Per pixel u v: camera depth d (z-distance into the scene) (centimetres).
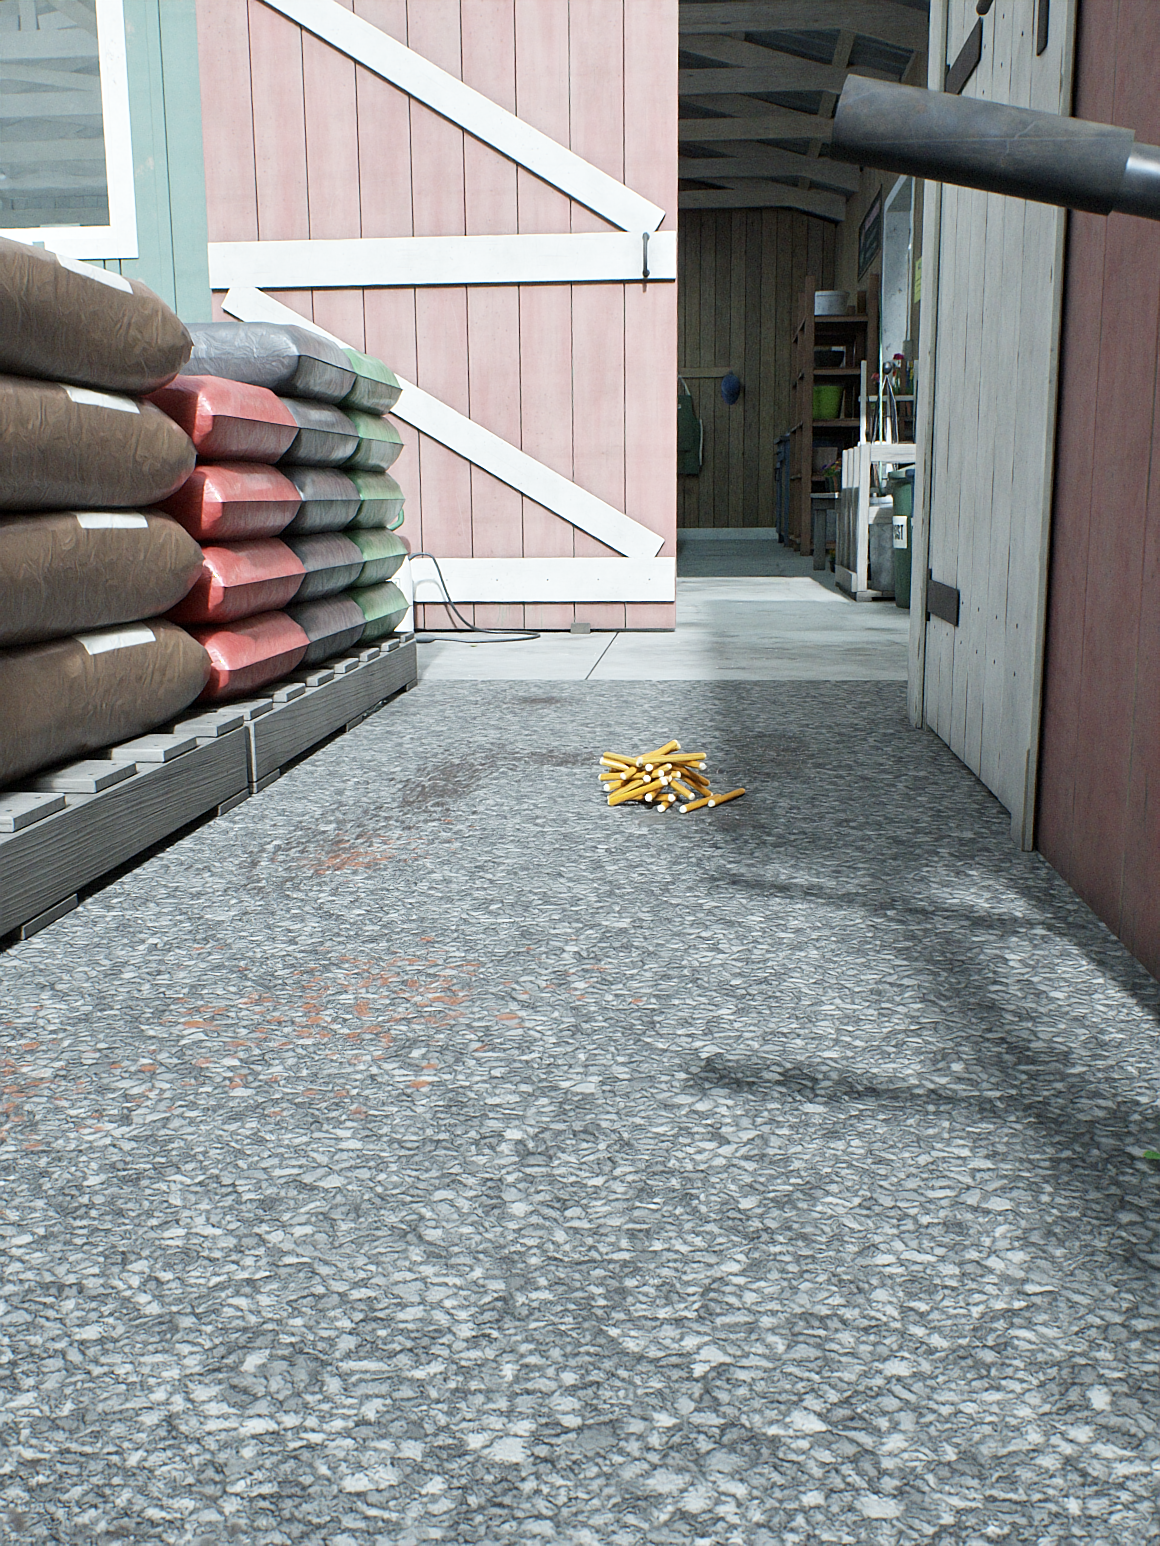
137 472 177.4
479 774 219.5
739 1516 59.3
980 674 204.0
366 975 127.3
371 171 425.1
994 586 194.4
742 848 172.0
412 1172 90.0
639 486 435.9
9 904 135.0
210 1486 61.4
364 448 280.2
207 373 237.1
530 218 423.7
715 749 239.3
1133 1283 76.6
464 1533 58.5
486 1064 107.1
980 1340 71.5
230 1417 66.0
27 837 138.4
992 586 195.8
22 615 147.9
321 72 421.0
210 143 427.6
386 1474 62.1
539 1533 58.5
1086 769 147.6
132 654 176.7
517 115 418.6
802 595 605.0
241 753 199.8
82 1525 59.1
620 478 435.9
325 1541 58.1
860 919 142.8
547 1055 108.7
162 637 186.5
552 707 288.7
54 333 155.6
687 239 1339.4
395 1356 70.7
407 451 439.9
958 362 224.4
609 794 196.7
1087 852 146.9
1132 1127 95.4
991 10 199.3
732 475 1376.9
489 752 238.3
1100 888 141.9
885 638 421.3
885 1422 65.3
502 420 435.7
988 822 184.4
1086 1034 111.9
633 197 418.4
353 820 188.4
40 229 447.4
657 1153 92.3
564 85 415.9
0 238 145.1
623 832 180.7
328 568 253.1
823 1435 64.4
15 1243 81.7
